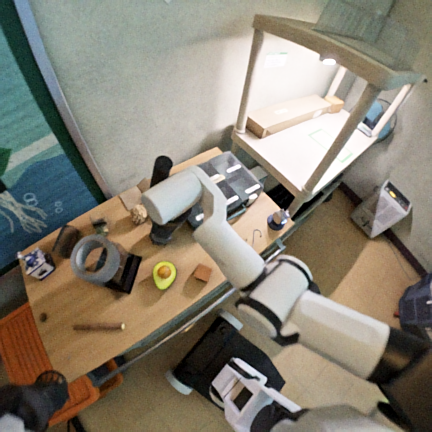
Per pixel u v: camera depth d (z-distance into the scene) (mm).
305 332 259
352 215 1863
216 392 620
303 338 261
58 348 431
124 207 700
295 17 605
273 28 435
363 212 1727
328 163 563
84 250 427
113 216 677
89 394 572
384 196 1464
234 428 408
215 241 330
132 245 630
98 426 856
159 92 574
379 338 200
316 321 256
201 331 1303
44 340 433
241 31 553
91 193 673
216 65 617
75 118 459
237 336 1162
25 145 394
